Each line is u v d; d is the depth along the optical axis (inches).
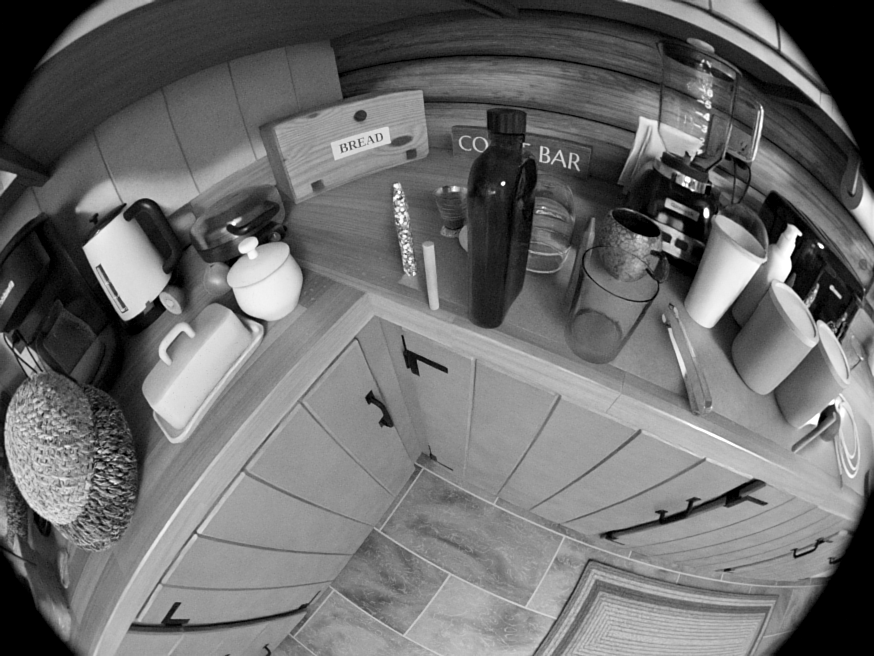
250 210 16.99
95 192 12.62
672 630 17.07
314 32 18.42
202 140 20.36
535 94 21.71
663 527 17.37
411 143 26.43
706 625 14.18
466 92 25.21
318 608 29.11
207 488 9.44
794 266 7.95
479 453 26.04
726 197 14.41
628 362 10.75
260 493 13.85
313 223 21.07
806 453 4.94
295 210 23.45
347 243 18.37
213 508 11.08
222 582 11.94
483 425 21.12
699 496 11.93
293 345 13.22
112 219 11.19
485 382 16.80
